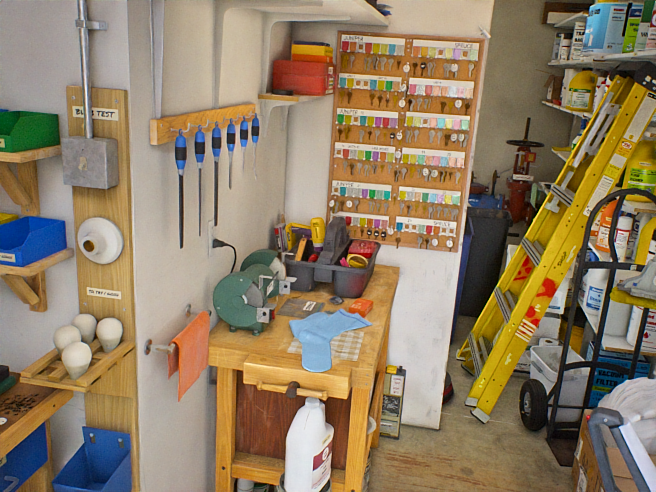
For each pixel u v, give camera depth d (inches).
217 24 70.44
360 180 108.36
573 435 118.75
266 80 90.44
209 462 86.61
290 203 112.35
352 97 104.73
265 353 75.00
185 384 66.15
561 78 209.00
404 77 102.24
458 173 104.40
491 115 233.72
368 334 82.16
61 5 52.67
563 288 135.84
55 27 53.30
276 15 87.66
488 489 103.62
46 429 60.65
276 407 84.50
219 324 82.29
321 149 108.54
